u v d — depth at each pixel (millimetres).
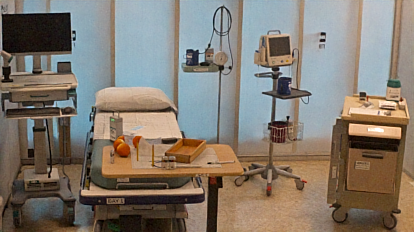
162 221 5129
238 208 5414
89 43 6126
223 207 5430
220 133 6486
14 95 4676
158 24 6154
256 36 6284
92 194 4186
